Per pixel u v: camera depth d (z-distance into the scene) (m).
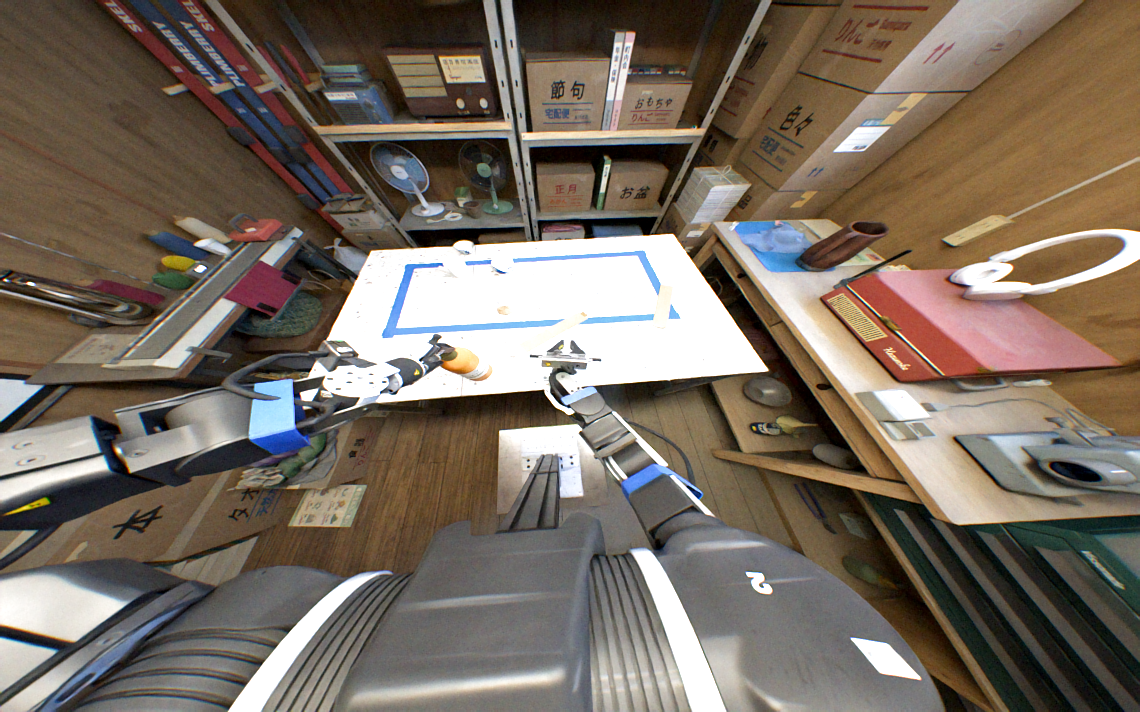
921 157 0.761
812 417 1.078
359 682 0.081
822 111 0.751
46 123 0.754
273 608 0.125
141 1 0.850
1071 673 0.437
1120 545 0.416
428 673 0.082
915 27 0.558
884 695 0.084
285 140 1.235
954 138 0.698
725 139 1.115
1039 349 0.483
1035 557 0.470
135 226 0.903
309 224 1.570
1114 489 0.380
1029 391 0.578
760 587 0.122
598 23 0.954
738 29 0.957
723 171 1.034
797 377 1.205
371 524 1.019
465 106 1.045
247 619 0.119
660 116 1.037
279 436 0.183
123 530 0.684
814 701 0.084
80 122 0.810
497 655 0.086
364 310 0.767
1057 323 0.519
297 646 0.106
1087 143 0.529
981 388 0.534
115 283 0.773
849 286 0.665
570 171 1.258
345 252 1.617
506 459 0.759
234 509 0.888
